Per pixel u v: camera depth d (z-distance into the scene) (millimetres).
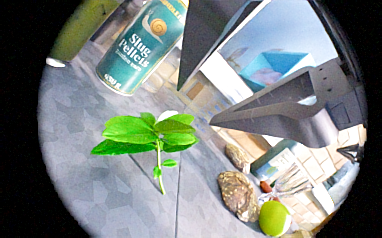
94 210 96
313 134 58
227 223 208
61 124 121
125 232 101
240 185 263
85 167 115
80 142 127
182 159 246
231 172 292
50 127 109
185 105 496
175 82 482
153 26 194
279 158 487
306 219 987
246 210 240
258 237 238
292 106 67
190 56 75
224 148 486
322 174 763
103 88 213
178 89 103
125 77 223
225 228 196
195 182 227
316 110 55
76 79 177
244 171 432
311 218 991
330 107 56
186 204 177
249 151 627
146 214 128
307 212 929
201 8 51
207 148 369
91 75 210
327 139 57
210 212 199
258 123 82
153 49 213
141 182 151
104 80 217
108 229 93
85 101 166
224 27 51
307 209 914
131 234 104
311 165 712
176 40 226
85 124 145
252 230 242
